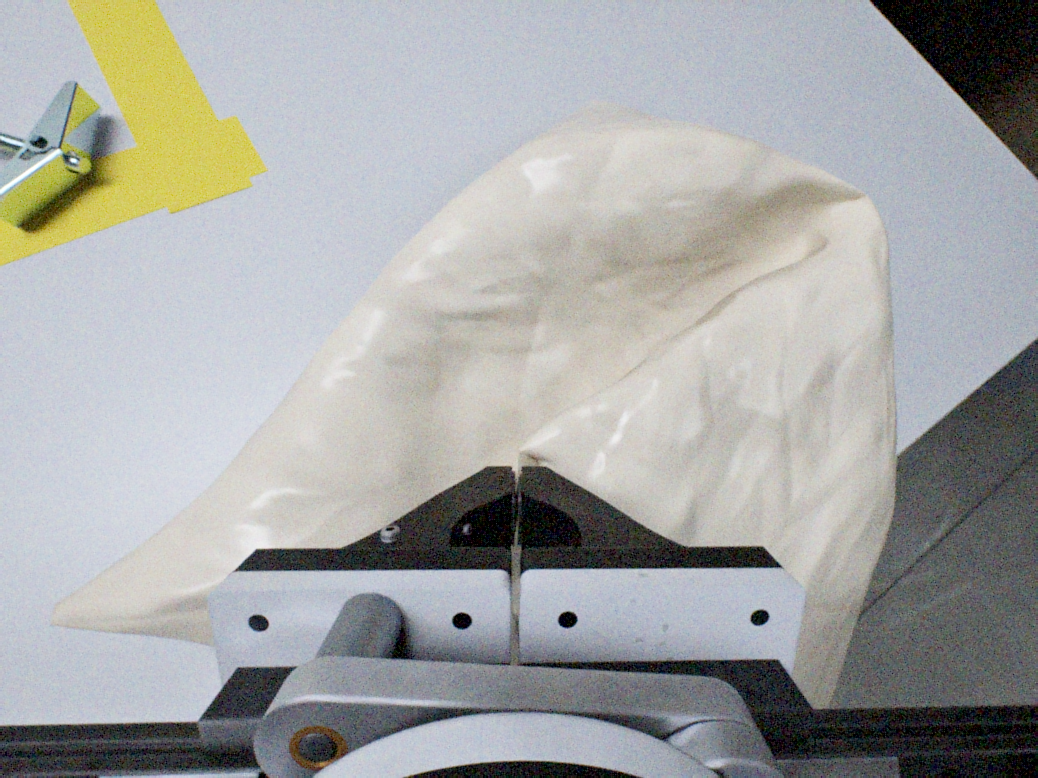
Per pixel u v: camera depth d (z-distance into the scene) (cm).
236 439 15.9
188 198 18.2
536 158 14.8
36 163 16.1
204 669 13.9
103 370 15.9
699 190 15.6
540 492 11.6
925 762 5.8
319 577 6.2
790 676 6.3
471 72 22.4
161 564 10.0
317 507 10.9
